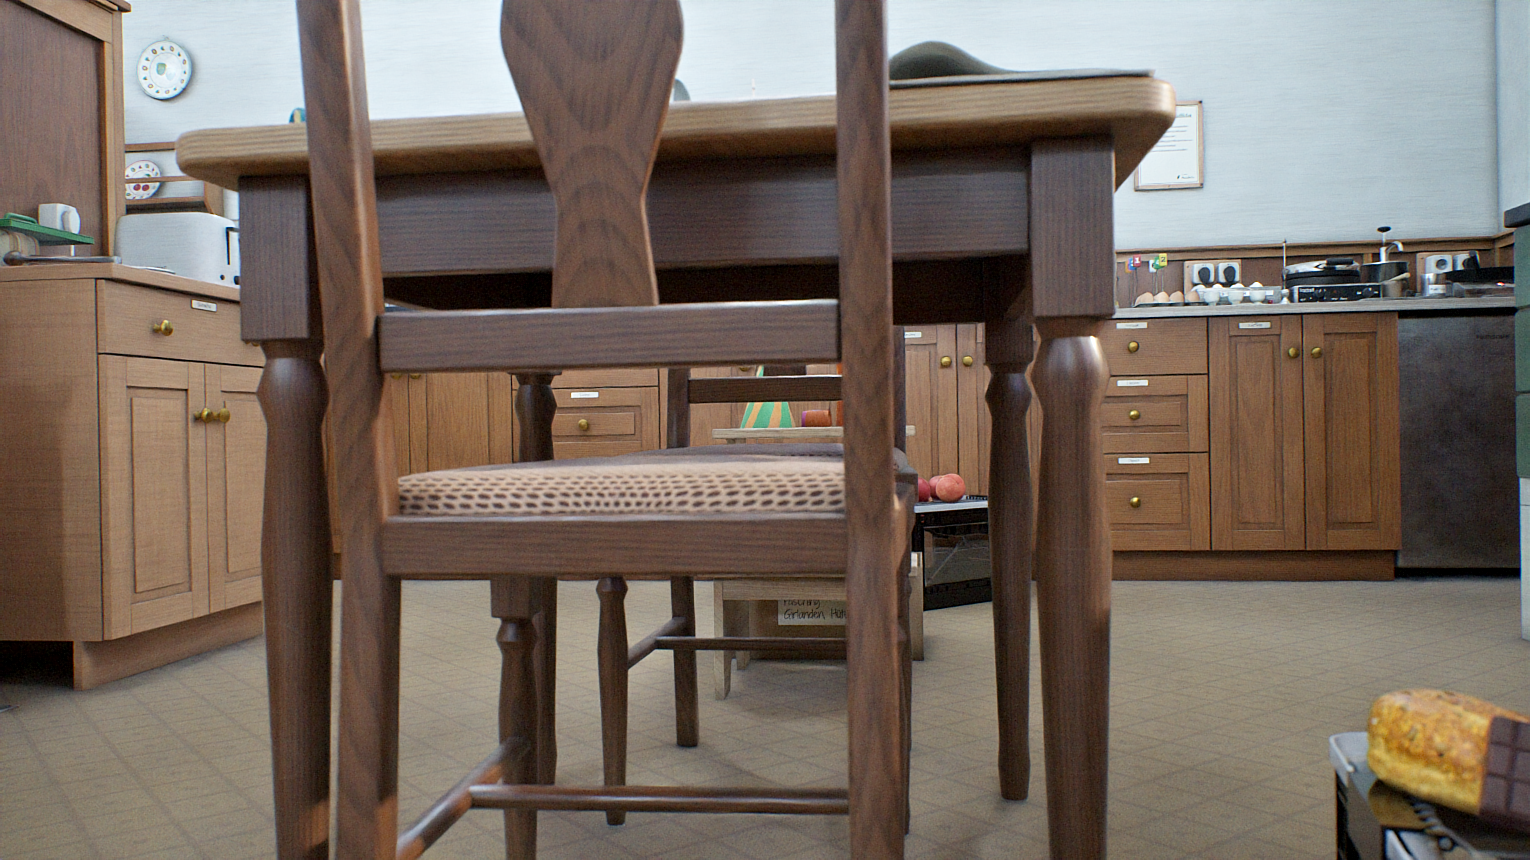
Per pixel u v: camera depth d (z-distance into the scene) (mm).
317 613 1006
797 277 1602
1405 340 3607
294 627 996
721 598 2188
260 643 2873
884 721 744
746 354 752
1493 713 663
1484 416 3578
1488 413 3577
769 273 1607
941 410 3751
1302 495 3604
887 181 722
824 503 785
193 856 1418
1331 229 4234
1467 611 3037
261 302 991
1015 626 1553
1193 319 3644
